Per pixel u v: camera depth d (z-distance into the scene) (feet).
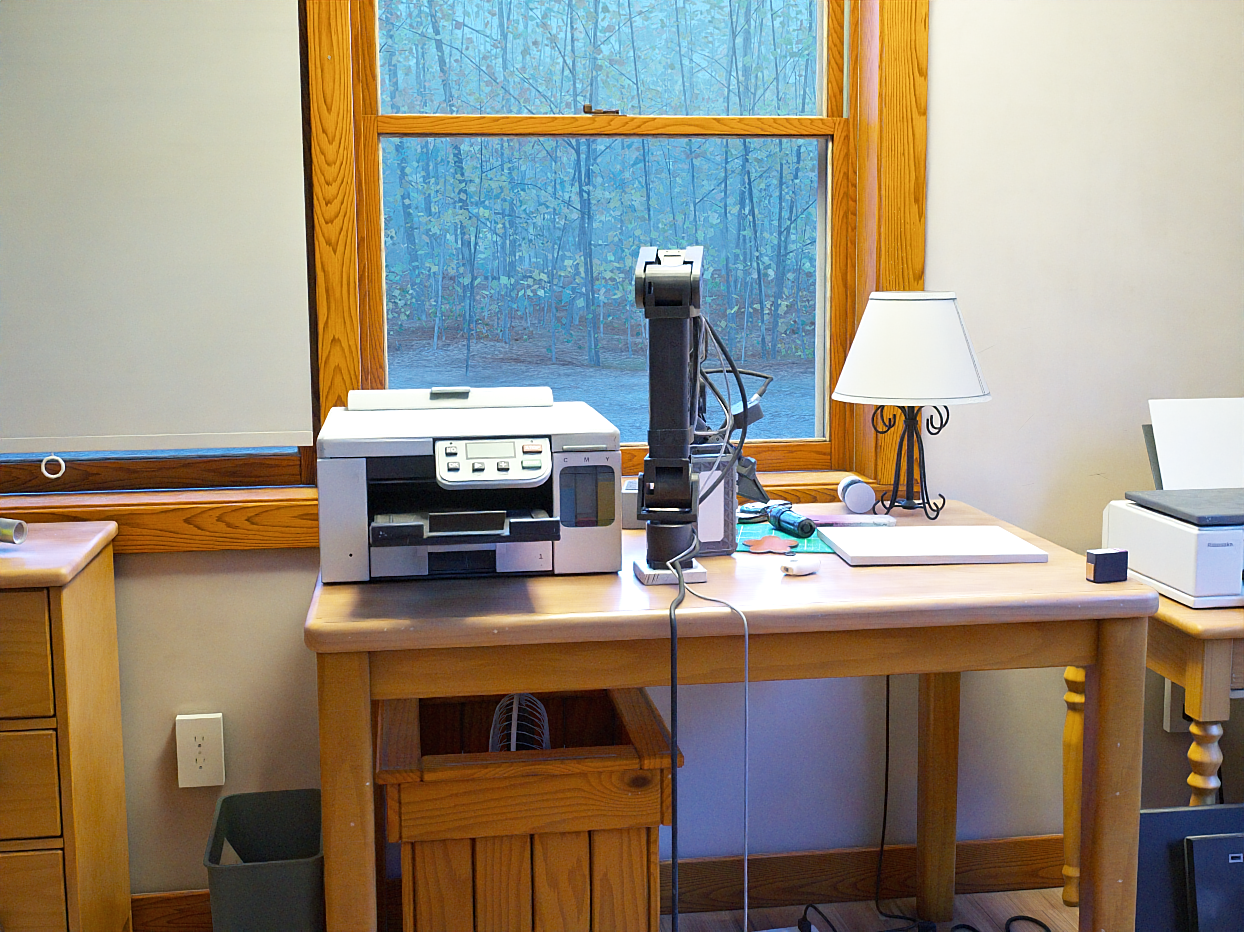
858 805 9.162
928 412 8.911
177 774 8.549
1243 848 7.322
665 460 6.649
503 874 6.897
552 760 6.784
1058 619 6.375
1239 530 7.581
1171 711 9.286
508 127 8.782
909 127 8.617
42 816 7.101
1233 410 8.700
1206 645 7.380
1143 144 8.891
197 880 8.642
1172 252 9.001
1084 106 8.811
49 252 8.347
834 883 9.147
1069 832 9.035
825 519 7.912
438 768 6.700
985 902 9.171
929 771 8.766
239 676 8.529
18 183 8.278
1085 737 6.666
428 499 7.197
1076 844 9.035
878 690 9.087
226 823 8.229
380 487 7.085
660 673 6.261
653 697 8.891
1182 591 7.697
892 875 9.195
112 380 8.481
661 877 8.985
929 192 8.744
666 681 6.269
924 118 8.622
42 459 8.680
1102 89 8.813
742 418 7.528
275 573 8.485
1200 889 7.275
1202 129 8.931
